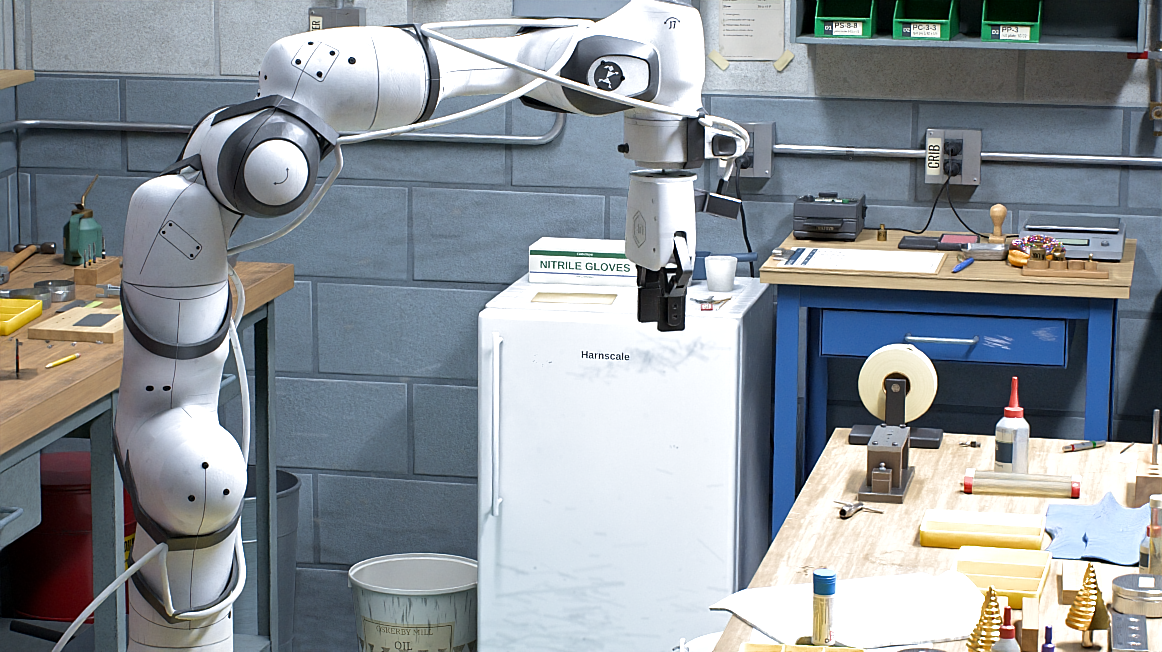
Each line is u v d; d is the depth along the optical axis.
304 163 3.077
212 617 3.182
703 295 5.634
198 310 3.114
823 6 5.708
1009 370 5.815
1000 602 3.351
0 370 4.638
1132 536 3.770
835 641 3.275
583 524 5.503
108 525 4.840
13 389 4.502
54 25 6.080
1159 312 5.738
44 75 6.106
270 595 5.701
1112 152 5.700
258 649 5.668
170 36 6.035
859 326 5.349
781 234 5.858
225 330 3.131
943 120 5.753
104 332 4.861
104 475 4.826
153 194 3.103
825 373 5.844
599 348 5.437
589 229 5.933
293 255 6.066
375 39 3.154
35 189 6.155
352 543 6.152
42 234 6.167
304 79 3.119
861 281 5.294
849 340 5.357
